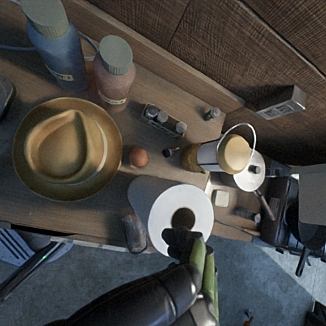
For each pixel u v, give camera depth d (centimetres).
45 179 33.0
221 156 36.0
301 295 213.5
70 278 120.2
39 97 41.2
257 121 64.4
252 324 183.2
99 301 6.8
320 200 57.8
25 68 40.2
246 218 67.9
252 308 183.3
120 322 6.2
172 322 7.1
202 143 46.4
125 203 48.6
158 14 35.5
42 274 114.1
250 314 174.1
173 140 54.2
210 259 12.1
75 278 121.4
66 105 42.8
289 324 205.0
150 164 51.4
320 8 26.5
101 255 127.8
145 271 140.1
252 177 60.5
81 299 122.8
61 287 118.2
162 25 37.7
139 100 50.2
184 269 8.3
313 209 58.8
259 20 30.8
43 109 40.8
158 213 23.0
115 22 39.1
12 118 39.3
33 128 31.3
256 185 62.2
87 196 43.3
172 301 7.1
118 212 47.9
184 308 7.4
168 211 23.5
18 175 38.1
